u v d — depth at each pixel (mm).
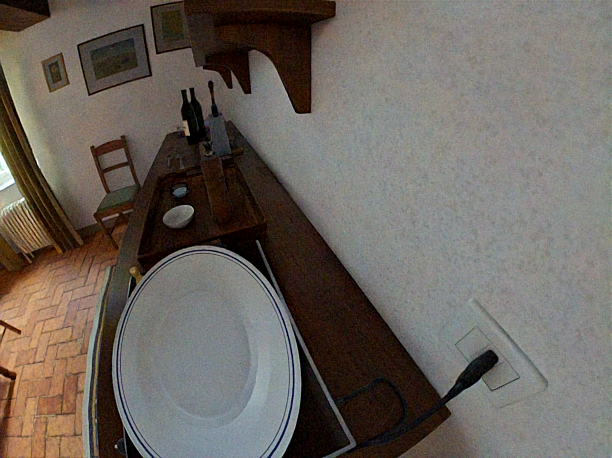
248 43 269
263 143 783
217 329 280
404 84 186
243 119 1045
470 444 180
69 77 1052
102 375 241
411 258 254
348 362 290
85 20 845
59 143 1304
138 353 230
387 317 334
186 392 211
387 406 237
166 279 326
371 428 217
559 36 52
